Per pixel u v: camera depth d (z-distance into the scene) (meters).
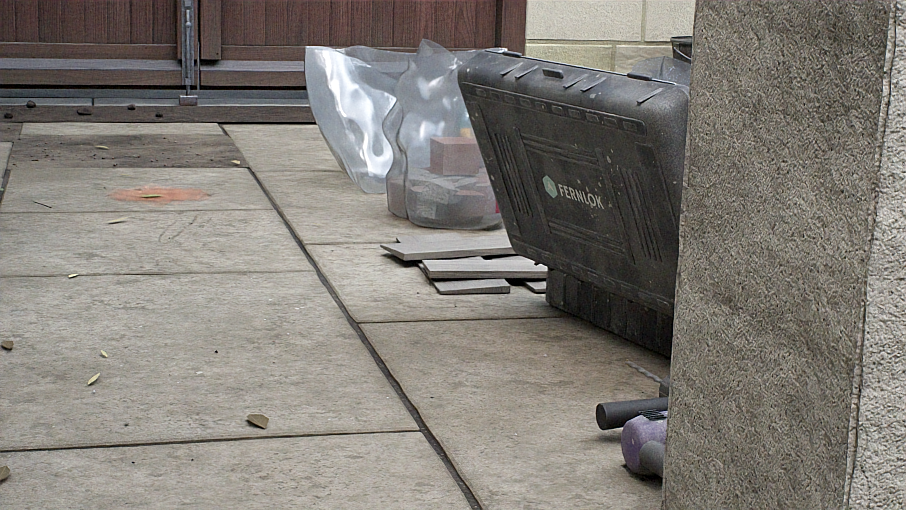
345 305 2.511
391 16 5.298
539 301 2.572
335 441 1.835
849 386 1.049
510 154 2.320
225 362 2.158
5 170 3.743
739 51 1.210
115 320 2.360
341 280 2.682
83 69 5.046
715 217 1.266
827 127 1.074
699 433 1.305
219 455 1.779
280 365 2.150
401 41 5.330
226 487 1.681
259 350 2.223
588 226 2.198
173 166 3.871
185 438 1.833
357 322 2.407
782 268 1.142
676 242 1.988
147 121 4.678
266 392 2.019
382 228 3.146
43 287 2.549
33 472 1.706
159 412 1.928
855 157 1.032
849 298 1.041
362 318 2.422
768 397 1.171
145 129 4.512
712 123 1.264
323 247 2.945
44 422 1.876
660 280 2.080
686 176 1.321
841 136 1.053
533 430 1.898
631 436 1.737
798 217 1.115
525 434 1.882
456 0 5.348
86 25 5.071
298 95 5.542
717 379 1.266
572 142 2.123
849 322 1.042
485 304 2.535
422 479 1.718
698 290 1.303
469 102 2.360
